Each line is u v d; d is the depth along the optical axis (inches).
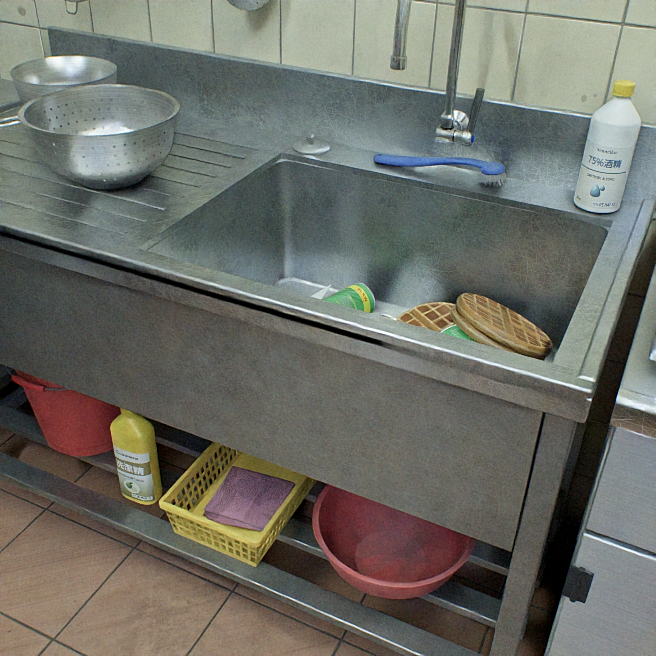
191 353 46.19
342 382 41.96
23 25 69.60
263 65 59.40
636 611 40.21
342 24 56.39
